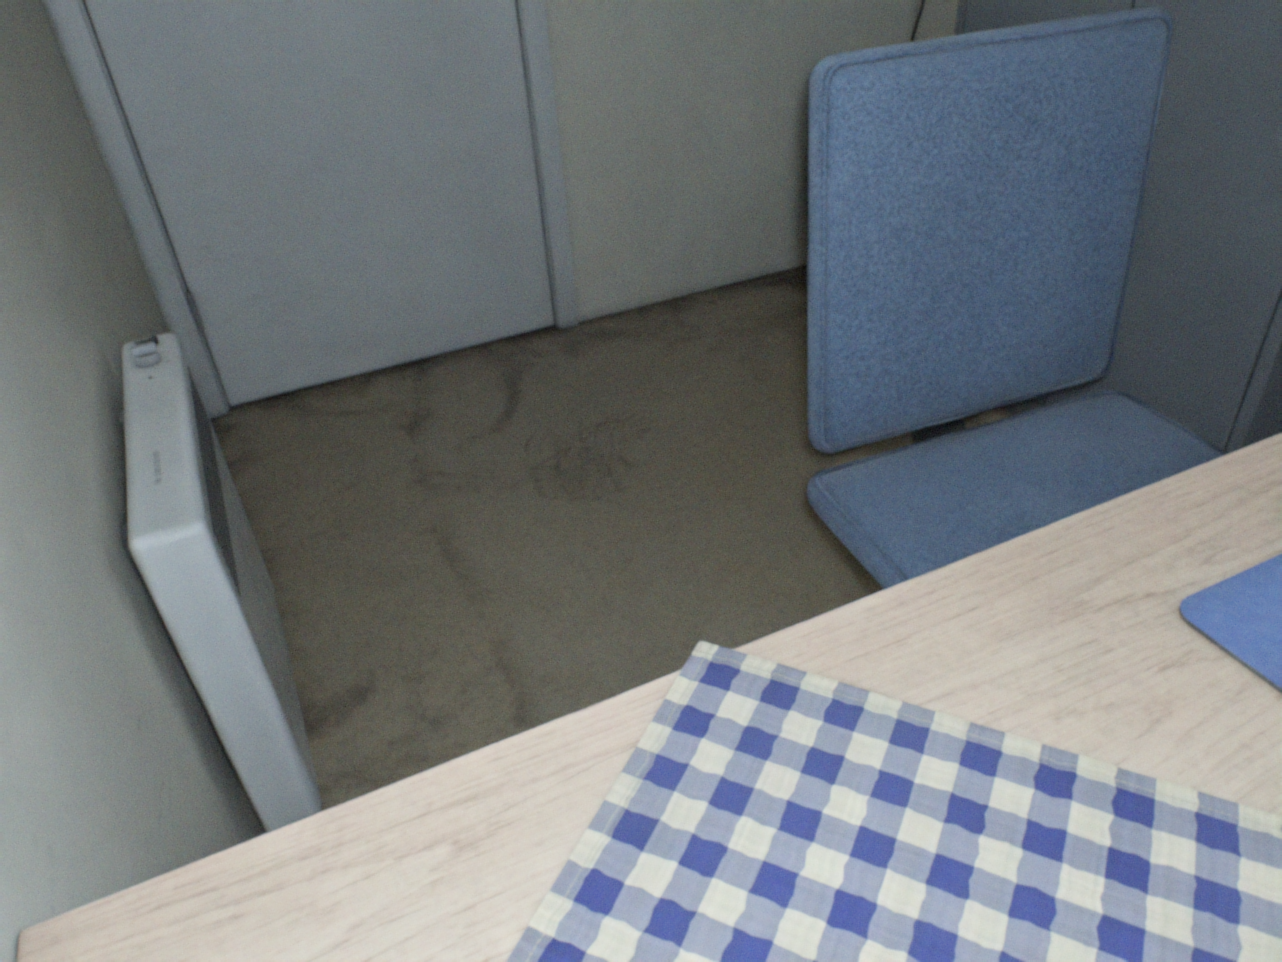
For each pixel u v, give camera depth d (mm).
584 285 2428
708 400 2125
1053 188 1040
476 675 1489
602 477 1905
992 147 983
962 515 1012
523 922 392
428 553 1739
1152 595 527
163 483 916
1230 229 1449
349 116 1987
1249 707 462
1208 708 463
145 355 1112
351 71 1945
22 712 541
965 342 1087
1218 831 407
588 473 1919
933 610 526
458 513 1832
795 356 2269
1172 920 377
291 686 1212
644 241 2437
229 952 388
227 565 932
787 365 2235
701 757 453
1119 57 990
